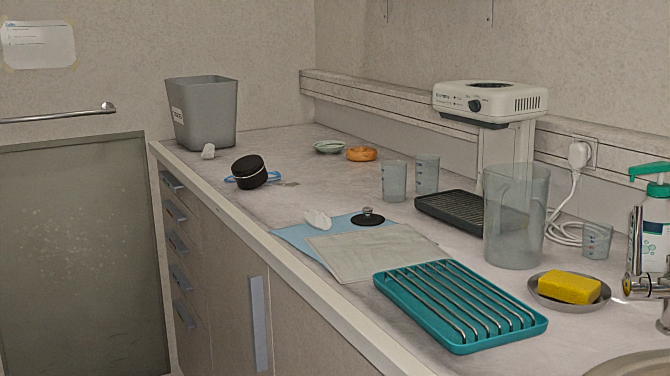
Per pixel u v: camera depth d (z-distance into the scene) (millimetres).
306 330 1080
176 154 1864
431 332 822
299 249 1129
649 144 1025
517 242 1137
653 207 962
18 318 1993
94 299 2088
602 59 1163
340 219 1275
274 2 2124
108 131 1983
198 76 2036
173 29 1997
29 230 1945
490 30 1418
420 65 1678
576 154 1132
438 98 1240
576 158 1133
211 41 2060
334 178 1572
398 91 1667
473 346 780
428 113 1562
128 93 1982
